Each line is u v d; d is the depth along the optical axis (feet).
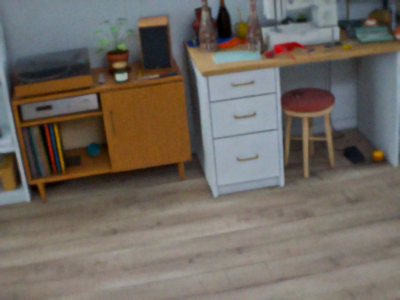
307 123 12.909
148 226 12.219
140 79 12.666
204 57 12.525
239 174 12.809
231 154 12.615
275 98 12.312
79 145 14.154
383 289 9.961
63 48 13.414
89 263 11.314
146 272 10.948
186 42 13.484
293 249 11.152
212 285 10.483
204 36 12.703
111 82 12.670
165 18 12.974
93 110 12.757
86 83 12.391
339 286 10.145
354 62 14.575
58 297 10.526
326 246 11.134
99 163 13.405
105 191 13.551
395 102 12.828
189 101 14.312
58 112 12.621
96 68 13.521
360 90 14.554
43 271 11.205
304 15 13.616
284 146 14.651
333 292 10.031
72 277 10.987
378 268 10.442
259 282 10.439
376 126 13.977
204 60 12.366
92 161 13.516
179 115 12.875
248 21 12.420
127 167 13.125
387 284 10.057
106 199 13.253
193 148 14.716
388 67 12.883
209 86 12.012
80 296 10.508
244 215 12.262
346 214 11.959
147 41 12.748
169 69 13.031
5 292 10.744
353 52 12.137
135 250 11.555
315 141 14.735
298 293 10.098
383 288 9.982
